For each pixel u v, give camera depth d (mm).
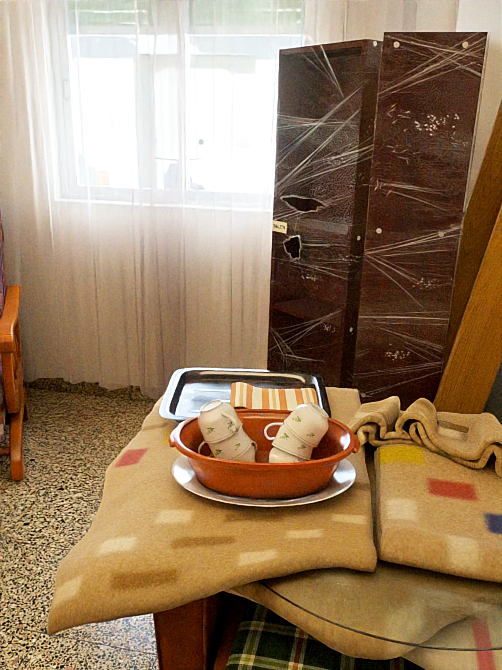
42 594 1772
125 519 1129
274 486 1137
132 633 1644
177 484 1224
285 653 1063
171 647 1140
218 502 1162
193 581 985
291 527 1098
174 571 996
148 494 1194
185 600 980
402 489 1225
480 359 1693
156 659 1566
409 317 1786
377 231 1726
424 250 1718
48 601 1747
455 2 2251
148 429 1516
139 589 979
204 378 1726
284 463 1102
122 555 1020
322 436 1202
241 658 1052
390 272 1756
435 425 1511
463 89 1572
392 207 1698
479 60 1544
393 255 1739
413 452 1328
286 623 1134
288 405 1548
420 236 1708
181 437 1218
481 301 1643
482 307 1647
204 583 981
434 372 1823
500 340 1666
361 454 1353
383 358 1841
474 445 1344
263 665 1036
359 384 1882
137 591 977
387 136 1643
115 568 999
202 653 1140
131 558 1014
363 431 1387
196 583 983
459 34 1535
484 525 1121
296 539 1063
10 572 1856
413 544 1040
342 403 1607
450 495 1213
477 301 1645
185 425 1255
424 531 1072
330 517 1124
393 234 1721
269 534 1078
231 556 1015
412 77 1586
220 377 1726
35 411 2900
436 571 1031
